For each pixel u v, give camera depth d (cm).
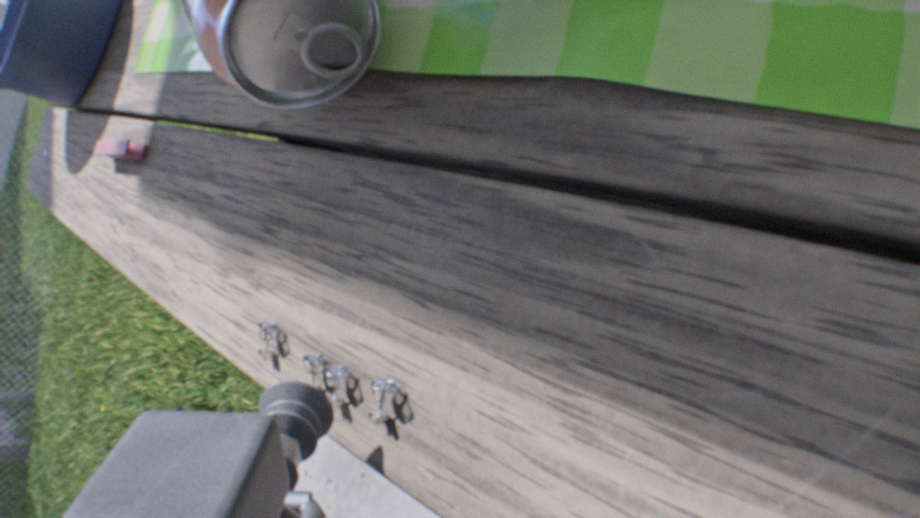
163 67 36.4
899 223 10.5
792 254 11.8
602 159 15.1
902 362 10.2
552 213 15.8
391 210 20.0
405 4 20.9
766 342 11.9
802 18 12.1
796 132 12.0
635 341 13.8
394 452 18.3
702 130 13.4
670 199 14.4
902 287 10.4
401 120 20.3
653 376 13.4
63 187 49.6
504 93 17.5
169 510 9.3
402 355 18.6
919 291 10.2
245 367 24.5
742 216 13.7
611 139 15.0
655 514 12.8
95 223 41.2
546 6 16.7
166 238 31.9
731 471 11.9
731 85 12.9
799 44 12.0
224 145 28.8
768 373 11.8
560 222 15.6
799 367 11.4
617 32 15.1
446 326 17.6
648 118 14.4
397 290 19.2
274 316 23.6
